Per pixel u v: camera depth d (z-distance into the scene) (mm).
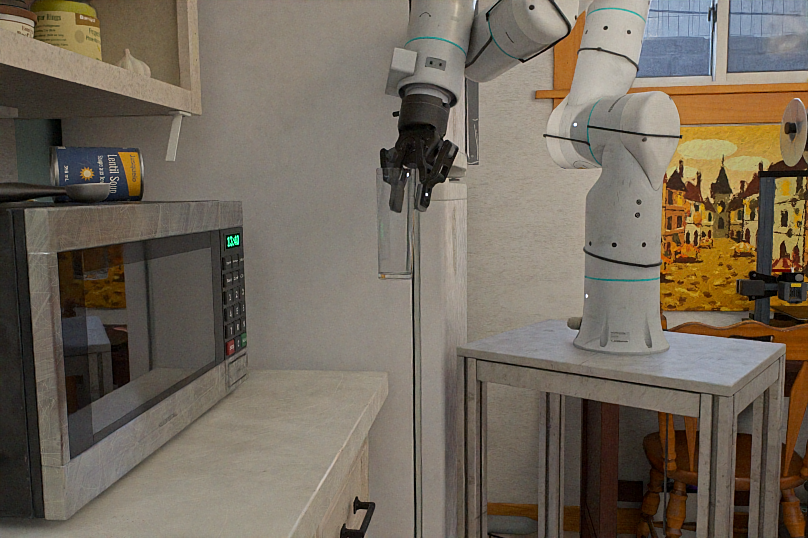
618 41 1255
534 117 2517
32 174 1319
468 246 2592
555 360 1175
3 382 647
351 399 1079
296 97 1292
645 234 1205
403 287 1306
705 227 2468
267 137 1306
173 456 852
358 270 1312
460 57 1120
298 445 884
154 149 1334
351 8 1264
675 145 1213
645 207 1200
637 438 2593
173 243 881
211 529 665
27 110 1152
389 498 1352
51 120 1375
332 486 819
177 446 886
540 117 2514
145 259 809
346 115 1285
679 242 2484
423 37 1108
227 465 822
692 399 1047
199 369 961
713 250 2473
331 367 1338
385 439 1340
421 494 1355
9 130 1256
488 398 2643
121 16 1220
